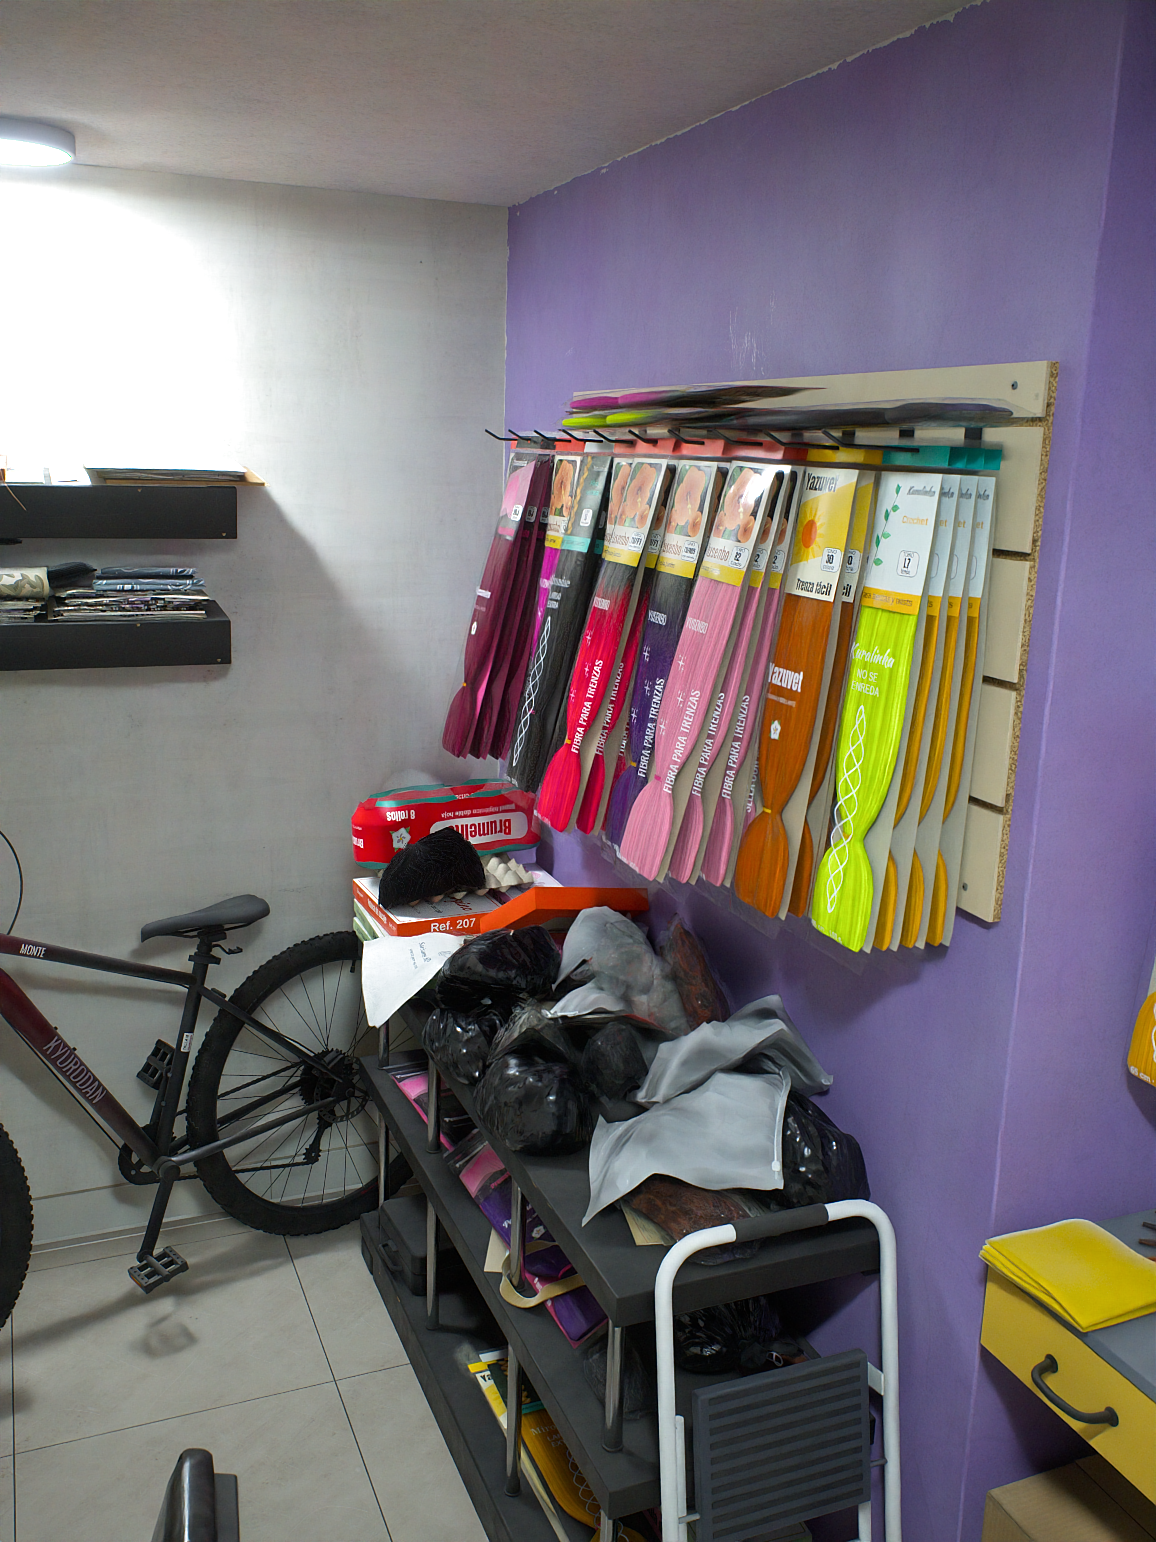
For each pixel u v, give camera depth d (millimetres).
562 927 2717
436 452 3172
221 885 3208
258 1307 3011
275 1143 3405
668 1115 1913
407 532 3188
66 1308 2990
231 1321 2961
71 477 2763
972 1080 1751
